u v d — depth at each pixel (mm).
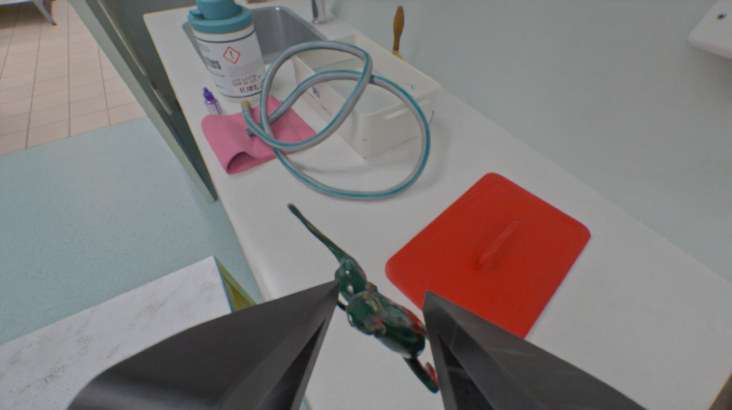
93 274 1305
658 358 338
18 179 1647
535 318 351
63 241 1405
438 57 677
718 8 258
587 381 52
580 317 365
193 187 1647
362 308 76
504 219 445
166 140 1215
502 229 433
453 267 392
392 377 318
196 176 1414
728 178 360
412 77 564
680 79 359
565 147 516
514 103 564
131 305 385
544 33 466
